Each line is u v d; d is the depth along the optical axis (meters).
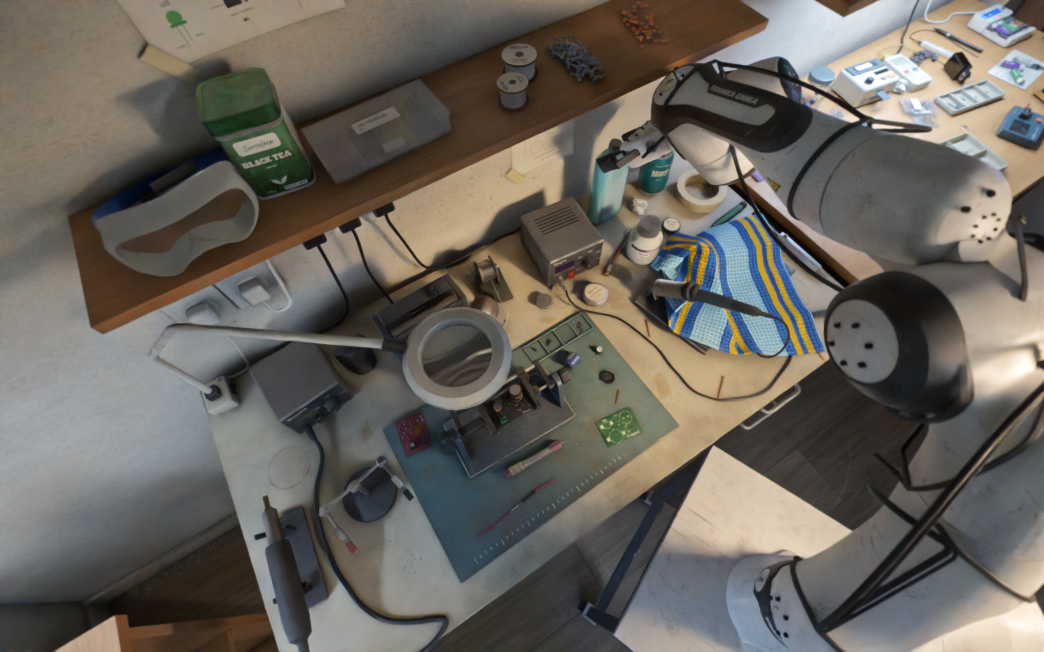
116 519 1.142
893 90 1.260
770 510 0.875
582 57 0.708
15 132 0.510
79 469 0.946
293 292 0.903
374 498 0.809
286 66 0.606
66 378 0.773
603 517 0.802
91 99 0.524
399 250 0.976
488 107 0.675
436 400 0.555
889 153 0.425
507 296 1.008
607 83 0.694
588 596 1.385
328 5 0.576
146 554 1.348
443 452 0.857
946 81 1.282
